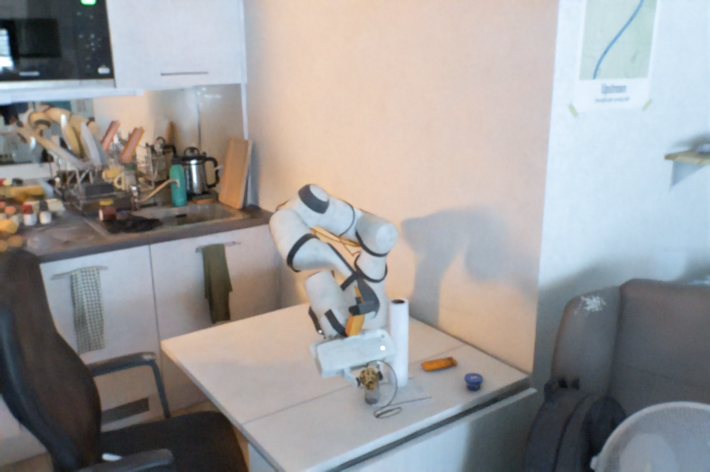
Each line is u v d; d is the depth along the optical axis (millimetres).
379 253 2151
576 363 1706
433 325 2306
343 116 2545
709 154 2081
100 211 3028
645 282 1755
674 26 1973
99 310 2710
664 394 1702
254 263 3143
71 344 2727
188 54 2973
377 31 2283
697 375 1650
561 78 1732
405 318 1805
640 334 1737
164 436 2063
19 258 1775
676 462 1192
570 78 1753
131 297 2830
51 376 1701
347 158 2572
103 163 3220
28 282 1763
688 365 1662
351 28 2404
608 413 1524
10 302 1522
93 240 2744
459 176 2069
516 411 1864
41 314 1818
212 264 2944
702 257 2405
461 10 1941
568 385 1714
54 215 3163
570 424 1445
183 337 2198
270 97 3005
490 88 1900
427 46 2088
